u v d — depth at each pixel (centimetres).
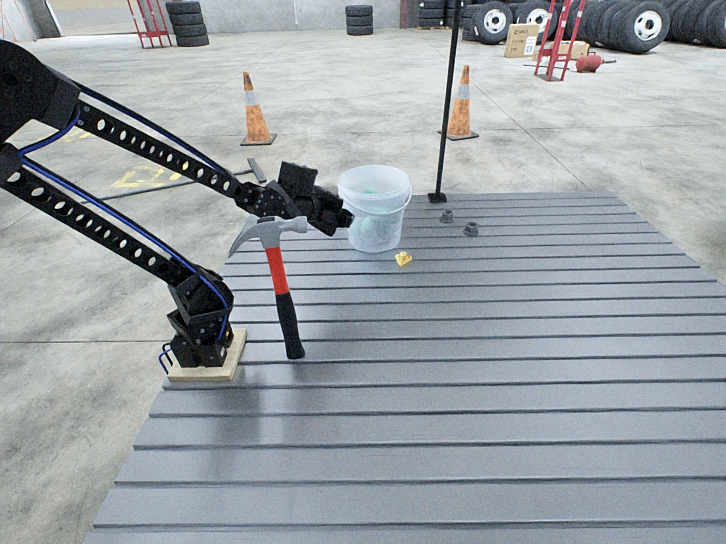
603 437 60.9
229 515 53.2
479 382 70.1
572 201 126.5
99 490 126.3
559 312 84.2
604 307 85.1
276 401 67.7
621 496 53.9
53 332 186.4
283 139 419.0
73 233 264.0
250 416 66.7
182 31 1128.8
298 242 110.2
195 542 50.6
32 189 42.8
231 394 69.1
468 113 397.2
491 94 565.5
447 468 57.6
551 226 113.9
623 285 91.1
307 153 381.3
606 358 74.8
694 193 289.5
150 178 339.5
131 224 50.3
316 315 85.3
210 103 563.7
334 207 81.7
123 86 685.5
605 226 113.1
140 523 52.6
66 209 48.6
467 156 363.7
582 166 337.1
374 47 1043.9
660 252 101.7
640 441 61.0
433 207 125.5
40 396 156.7
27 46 1297.4
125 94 629.8
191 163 56.2
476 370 72.1
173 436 62.8
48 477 130.1
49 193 46.5
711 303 85.3
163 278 59.8
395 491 55.1
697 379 69.6
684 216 261.9
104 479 129.1
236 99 580.5
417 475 56.9
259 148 397.0
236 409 66.6
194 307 63.8
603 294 88.6
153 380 161.7
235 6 1480.3
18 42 1423.9
